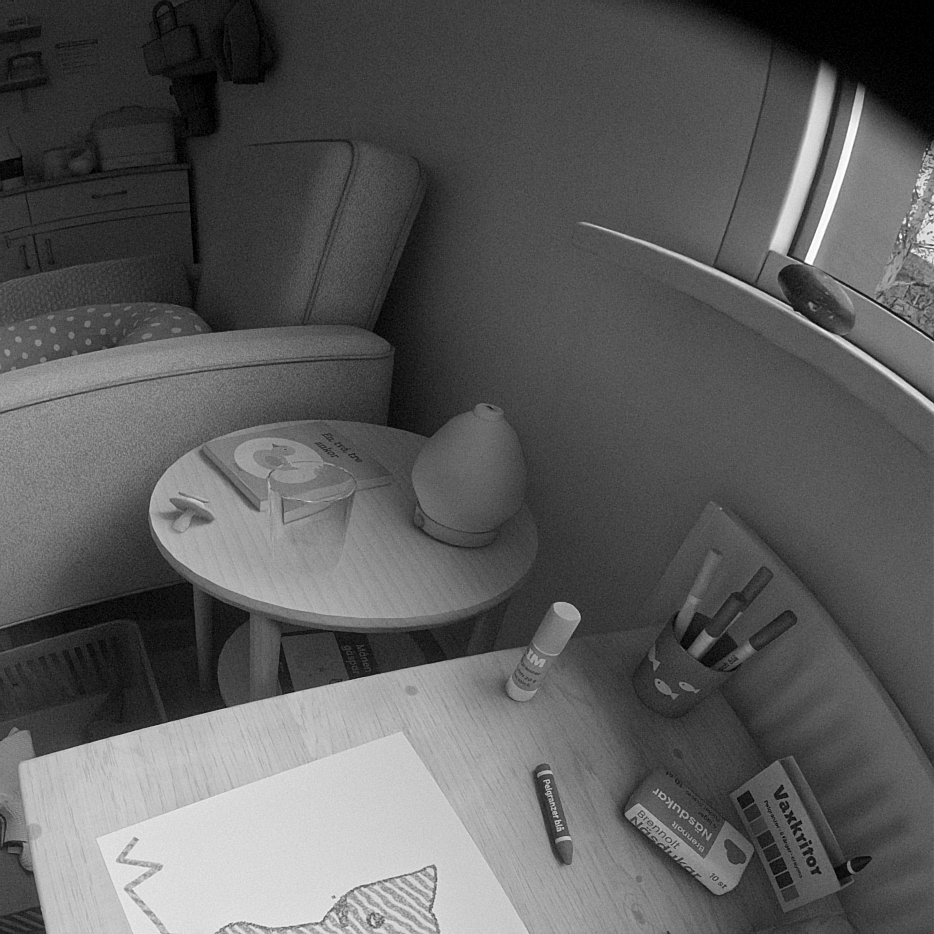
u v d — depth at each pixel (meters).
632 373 0.416
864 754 0.318
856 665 0.299
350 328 0.593
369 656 0.836
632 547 0.553
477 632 0.632
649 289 0.322
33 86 0.615
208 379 0.577
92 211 1.097
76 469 0.648
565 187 0.294
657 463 0.458
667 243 0.261
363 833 0.370
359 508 0.541
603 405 0.480
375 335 0.594
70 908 0.350
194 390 0.587
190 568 0.500
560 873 0.359
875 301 0.142
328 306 0.580
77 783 0.386
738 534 0.361
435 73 0.240
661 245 0.269
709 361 0.324
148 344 0.564
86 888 0.355
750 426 0.329
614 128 0.177
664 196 0.216
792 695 0.373
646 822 0.355
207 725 0.404
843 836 0.353
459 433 0.414
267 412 0.644
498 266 0.470
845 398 0.224
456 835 0.370
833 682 0.326
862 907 0.342
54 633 1.112
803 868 0.318
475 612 0.491
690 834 0.342
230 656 0.855
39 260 1.230
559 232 0.355
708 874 0.338
